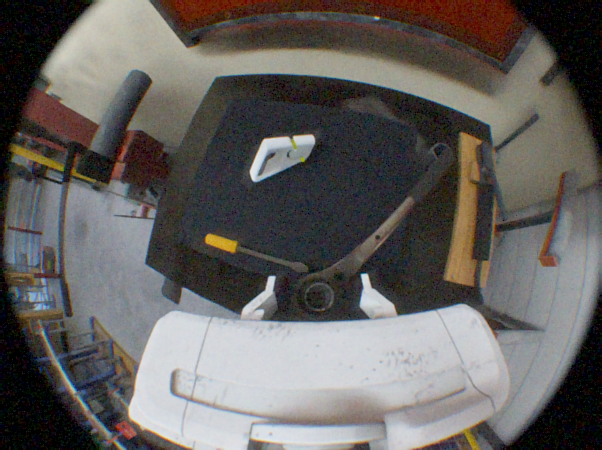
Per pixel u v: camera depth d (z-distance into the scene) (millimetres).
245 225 395
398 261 343
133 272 1431
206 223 411
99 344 1392
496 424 318
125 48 374
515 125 343
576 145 197
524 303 560
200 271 400
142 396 55
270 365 81
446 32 206
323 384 72
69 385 529
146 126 1129
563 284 341
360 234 359
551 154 315
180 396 63
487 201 280
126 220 1525
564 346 217
